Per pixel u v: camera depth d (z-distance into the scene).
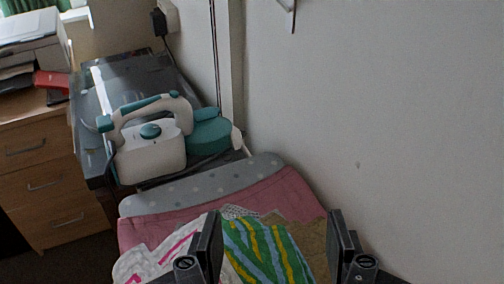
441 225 0.373
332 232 0.178
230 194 0.613
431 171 0.368
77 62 1.802
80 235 1.471
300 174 0.686
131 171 0.622
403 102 0.380
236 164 0.673
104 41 1.270
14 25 1.196
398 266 0.469
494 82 0.270
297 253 0.474
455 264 0.366
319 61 0.511
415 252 0.427
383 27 0.373
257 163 0.674
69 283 1.381
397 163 0.417
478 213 0.321
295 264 0.443
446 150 0.341
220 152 0.713
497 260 0.310
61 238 1.434
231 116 0.894
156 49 1.380
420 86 0.350
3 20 1.255
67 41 1.422
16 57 1.115
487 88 0.278
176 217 0.577
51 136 1.139
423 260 0.416
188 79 1.244
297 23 0.535
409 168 0.400
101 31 1.243
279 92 0.666
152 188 0.632
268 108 0.737
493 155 0.290
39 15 1.260
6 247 1.404
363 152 0.476
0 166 1.116
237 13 0.716
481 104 0.289
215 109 0.690
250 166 0.668
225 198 0.606
